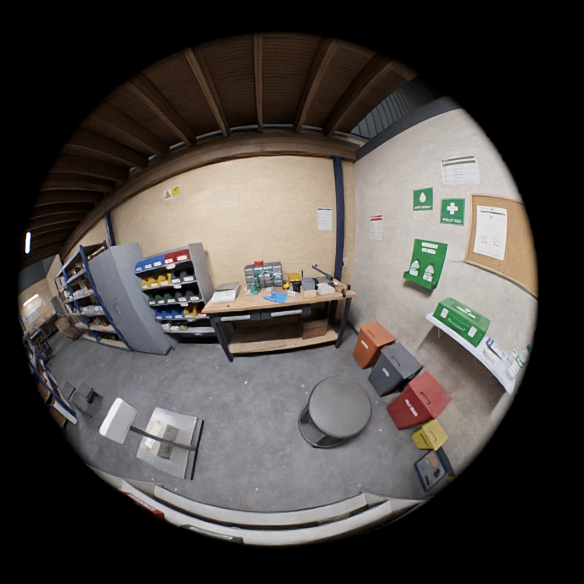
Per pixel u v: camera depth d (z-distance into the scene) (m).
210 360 1.513
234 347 1.540
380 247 1.140
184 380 1.177
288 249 1.572
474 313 0.254
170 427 0.542
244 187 1.210
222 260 1.550
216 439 0.642
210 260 1.532
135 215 1.089
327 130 0.830
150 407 0.742
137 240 1.244
